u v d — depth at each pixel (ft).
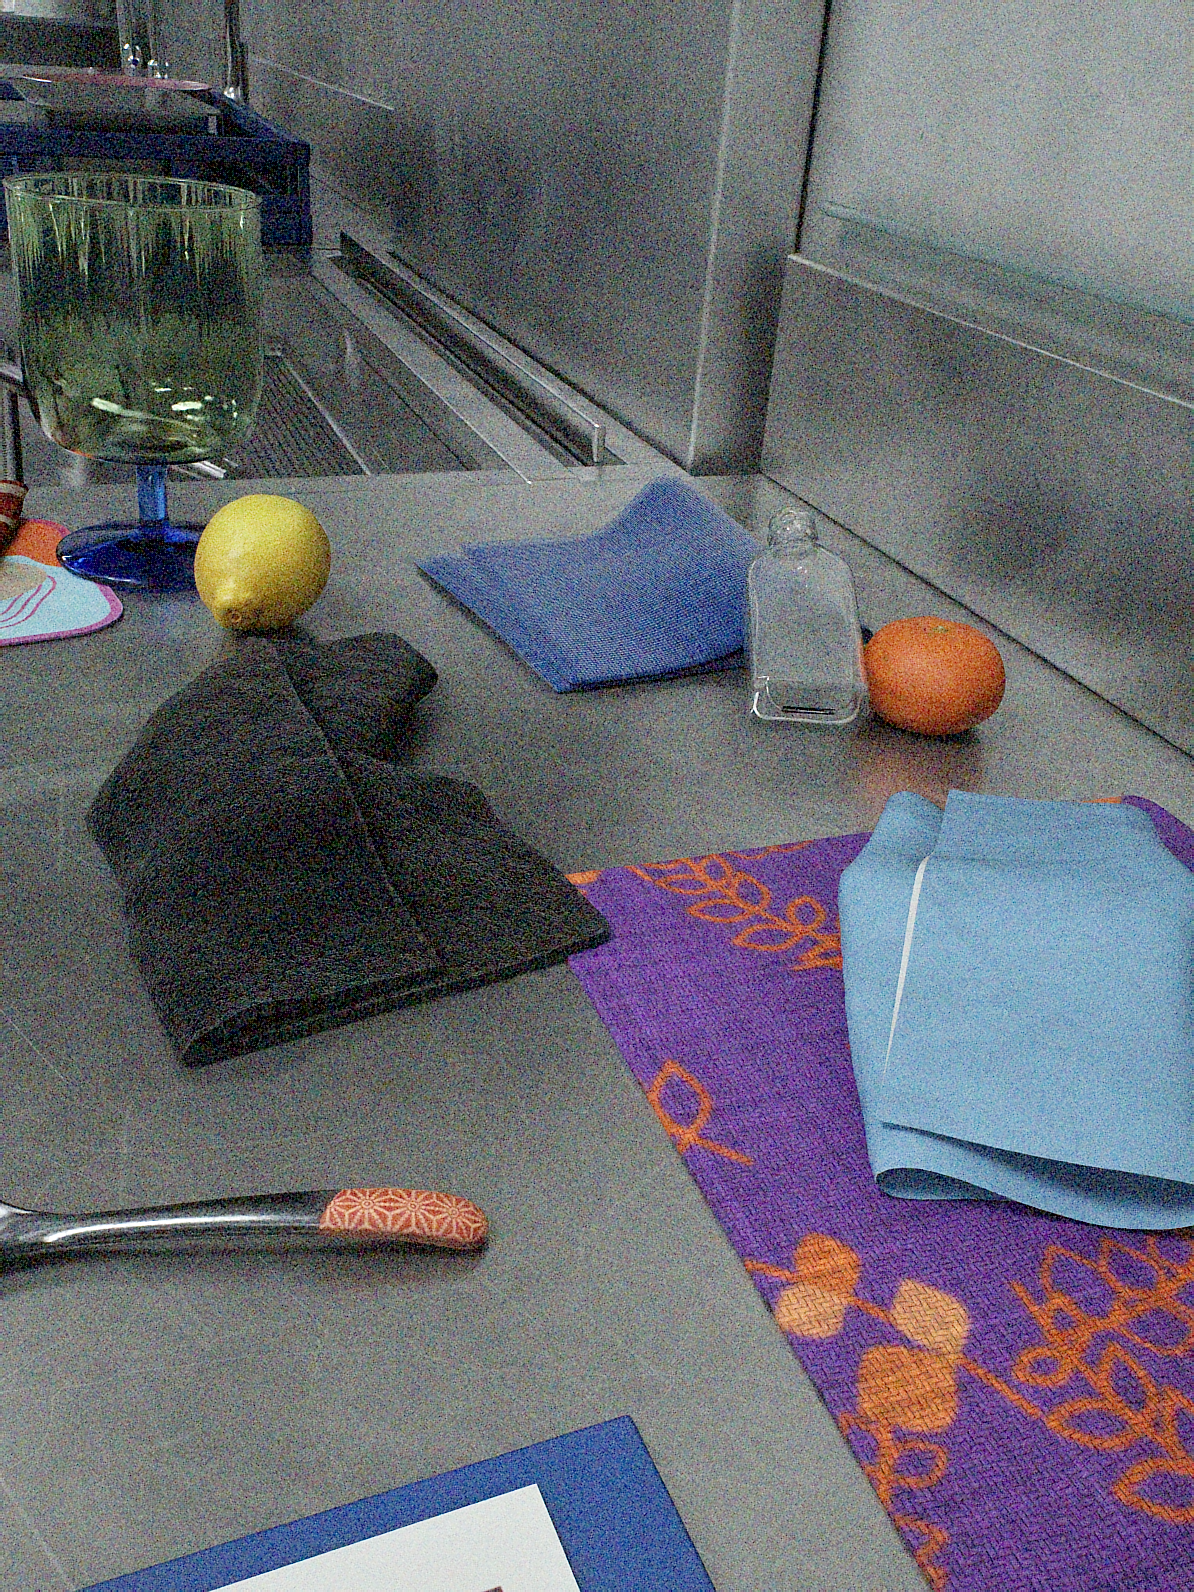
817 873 1.414
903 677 1.667
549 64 3.132
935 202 2.178
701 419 2.658
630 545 2.117
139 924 1.214
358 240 4.332
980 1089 1.045
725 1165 1.045
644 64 2.672
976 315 2.050
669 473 2.648
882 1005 1.140
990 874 1.257
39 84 5.084
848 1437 0.850
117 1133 1.036
